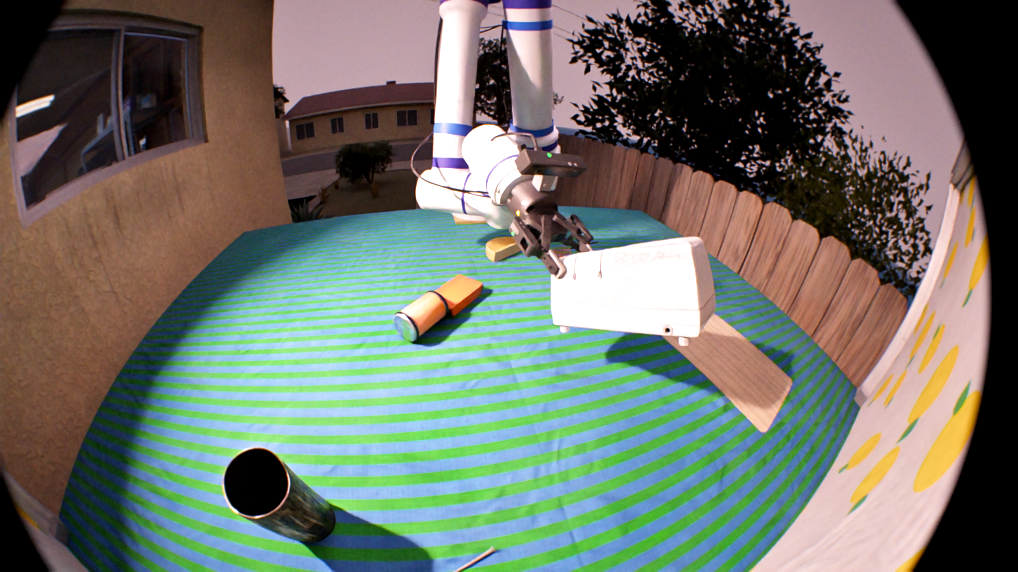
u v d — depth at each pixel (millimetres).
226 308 550
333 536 226
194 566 124
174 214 681
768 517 189
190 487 211
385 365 453
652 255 282
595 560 214
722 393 391
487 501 282
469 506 277
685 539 210
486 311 583
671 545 209
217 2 471
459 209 640
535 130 732
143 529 117
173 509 171
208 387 360
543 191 436
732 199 930
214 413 322
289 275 683
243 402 353
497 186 464
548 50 531
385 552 222
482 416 383
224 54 715
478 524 259
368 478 295
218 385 369
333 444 327
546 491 292
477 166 496
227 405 341
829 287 516
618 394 412
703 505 241
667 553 202
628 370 453
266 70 1151
